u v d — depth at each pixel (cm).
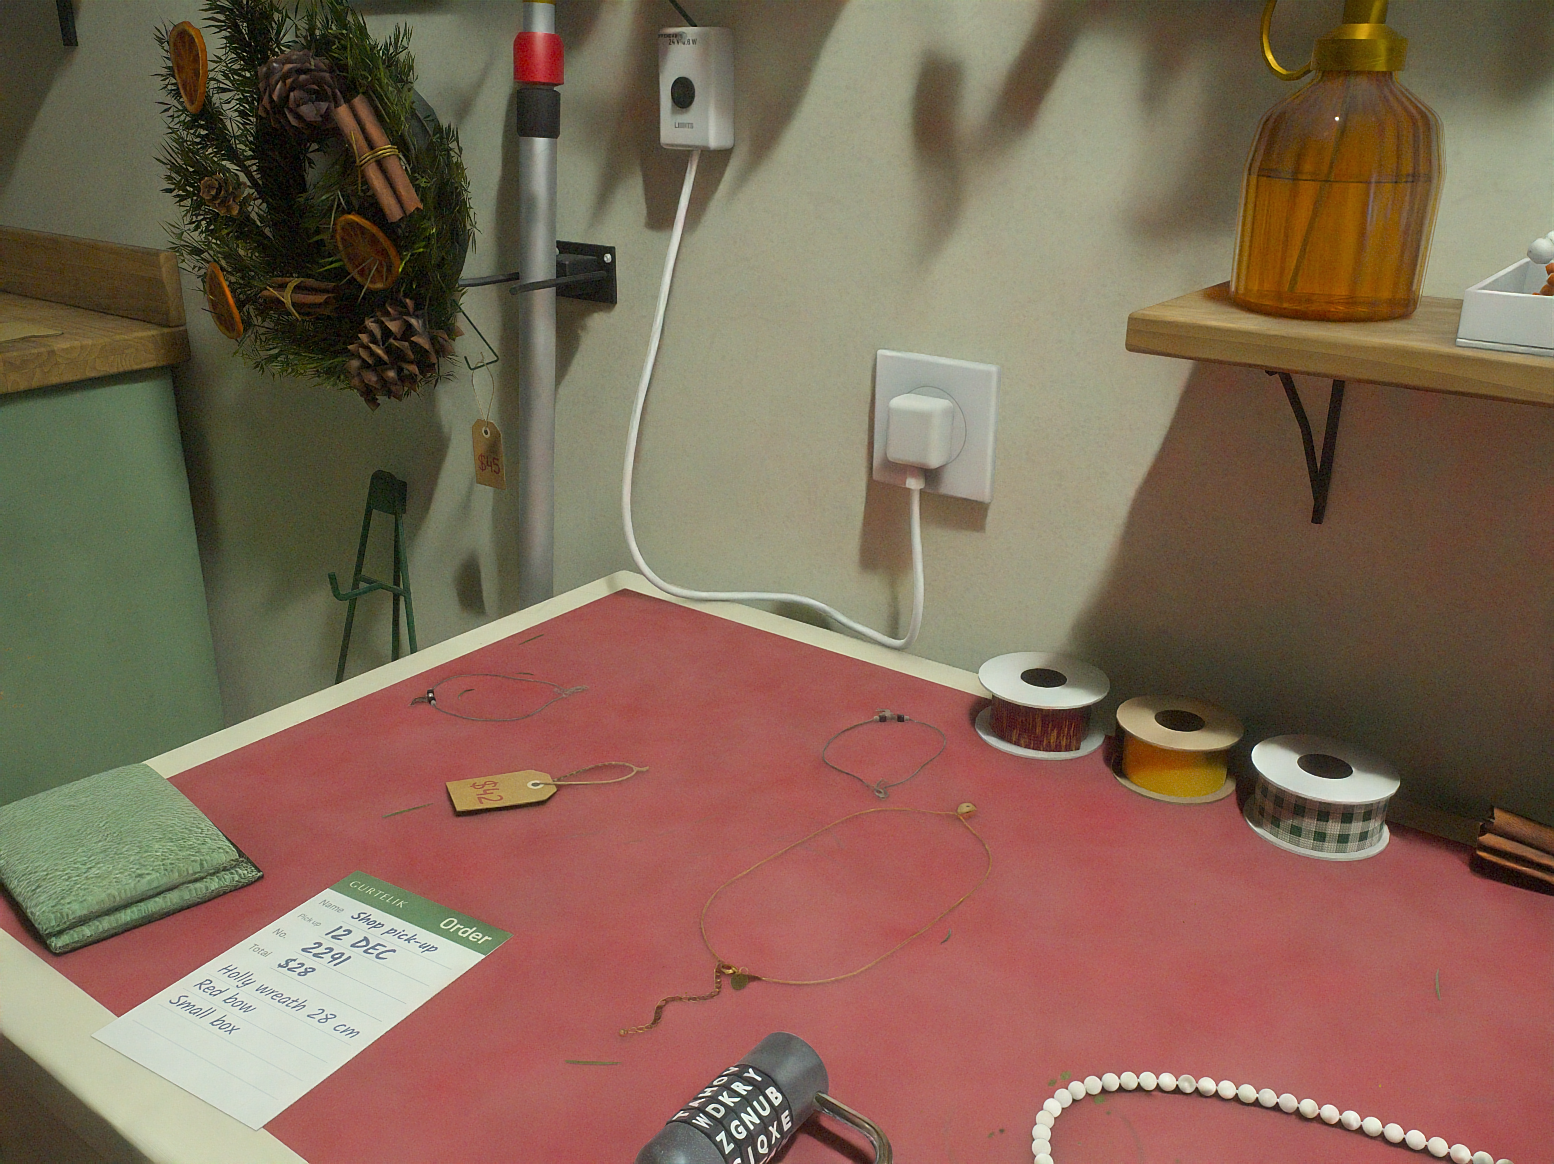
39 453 124.2
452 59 100.0
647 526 101.3
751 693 81.2
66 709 131.7
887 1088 50.1
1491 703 68.4
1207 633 76.6
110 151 131.6
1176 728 72.7
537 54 88.4
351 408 119.6
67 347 122.7
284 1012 53.8
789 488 92.0
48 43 132.9
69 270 138.7
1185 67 68.7
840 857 64.6
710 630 90.2
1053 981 56.0
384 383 101.2
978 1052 52.0
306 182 107.4
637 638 88.8
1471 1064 51.5
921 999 54.9
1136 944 58.4
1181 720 72.5
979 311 79.6
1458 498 66.6
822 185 83.7
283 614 136.2
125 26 124.1
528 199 91.6
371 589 117.9
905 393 83.2
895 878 63.0
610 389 99.7
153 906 59.1
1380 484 68.6
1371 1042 52.6
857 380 86.2
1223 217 69.6
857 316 84.8
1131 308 73.9
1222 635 76.1
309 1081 50.2
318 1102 49.3
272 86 94.3
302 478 127.4
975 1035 52.9
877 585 89.8
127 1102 49.2
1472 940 58.8
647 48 88.9
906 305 82.5
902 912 60.5
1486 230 62.6
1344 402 68.6
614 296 96.4
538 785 70.2
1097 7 70.5
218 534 139.6
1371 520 69.4
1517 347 51.9
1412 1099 49.8
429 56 101.3
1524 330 51.6
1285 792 65.2
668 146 87.2
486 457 103.0
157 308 130.5
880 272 82.9
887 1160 44.6
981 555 84.2
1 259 146.9
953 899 61.4
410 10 101.2
